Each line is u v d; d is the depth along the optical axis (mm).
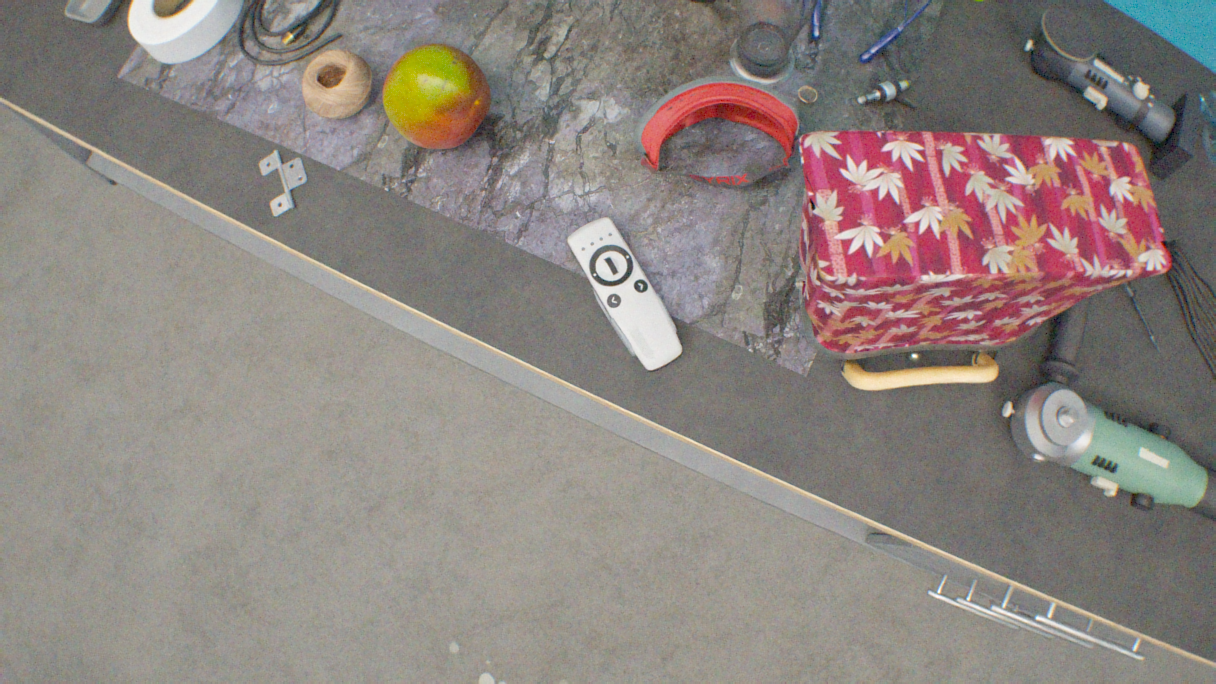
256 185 812
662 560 1567
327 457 1646
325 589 1580
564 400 1490
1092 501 689
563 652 1531
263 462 1649
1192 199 757
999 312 599
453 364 1680
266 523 1617
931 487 705
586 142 800
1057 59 746
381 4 858
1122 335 726
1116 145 522
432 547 1593
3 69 897
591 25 834
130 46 877
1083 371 720
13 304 1782
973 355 723
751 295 755
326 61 781
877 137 530
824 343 694
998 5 825
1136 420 705
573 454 1625
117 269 1781
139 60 869
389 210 795
